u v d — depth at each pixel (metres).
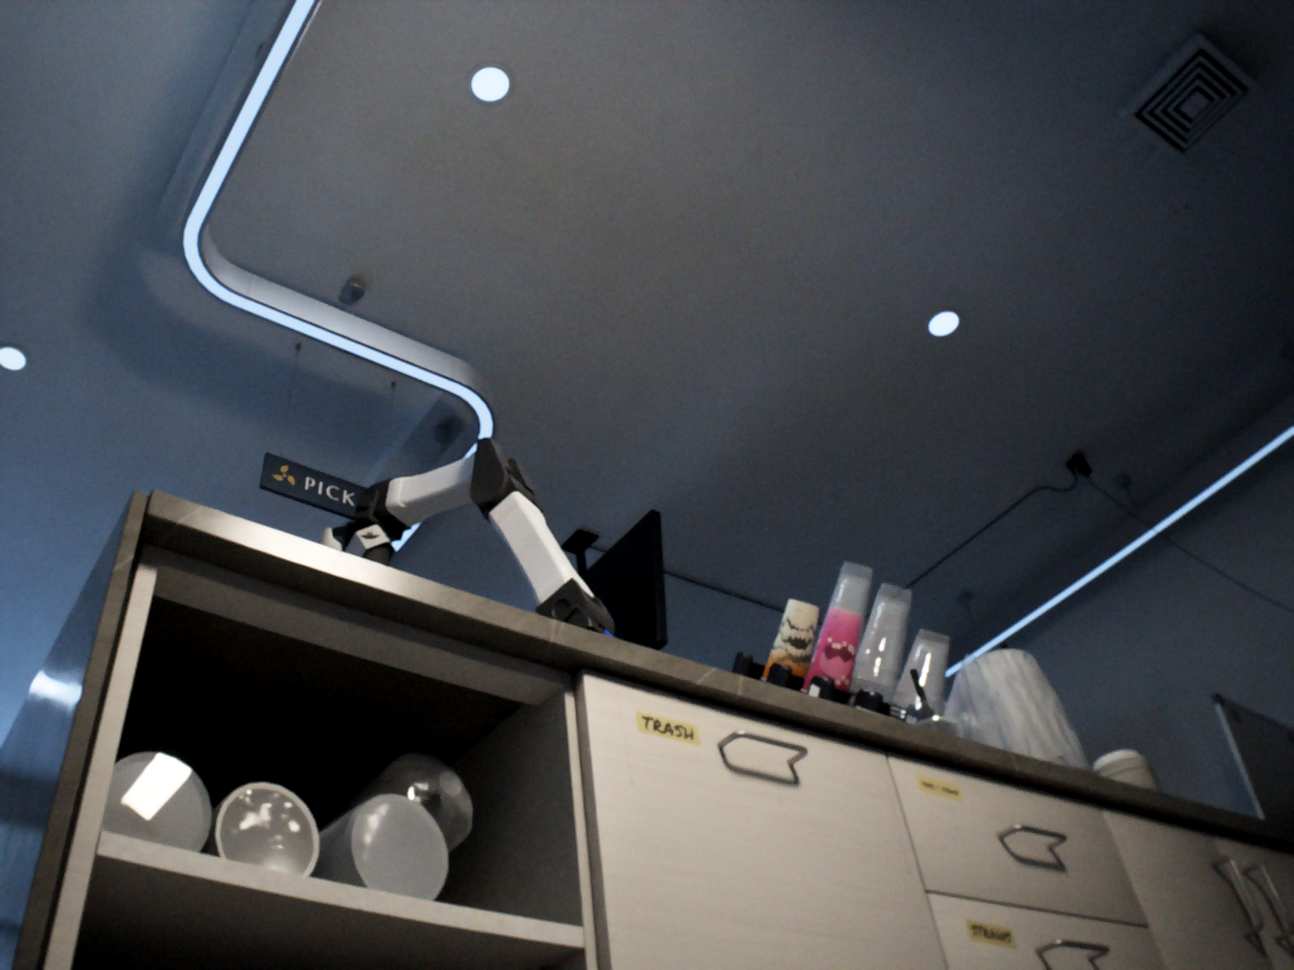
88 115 2.958
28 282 3.347
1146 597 3.983
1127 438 3.811
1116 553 3.839
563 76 2.813
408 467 3.812
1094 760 3.905
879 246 3.198
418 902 0.821
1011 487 3.976
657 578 3.443
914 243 3.192
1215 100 2.806
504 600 4.363
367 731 1.157
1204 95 2.846
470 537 4.082
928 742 1.235
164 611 1.000
